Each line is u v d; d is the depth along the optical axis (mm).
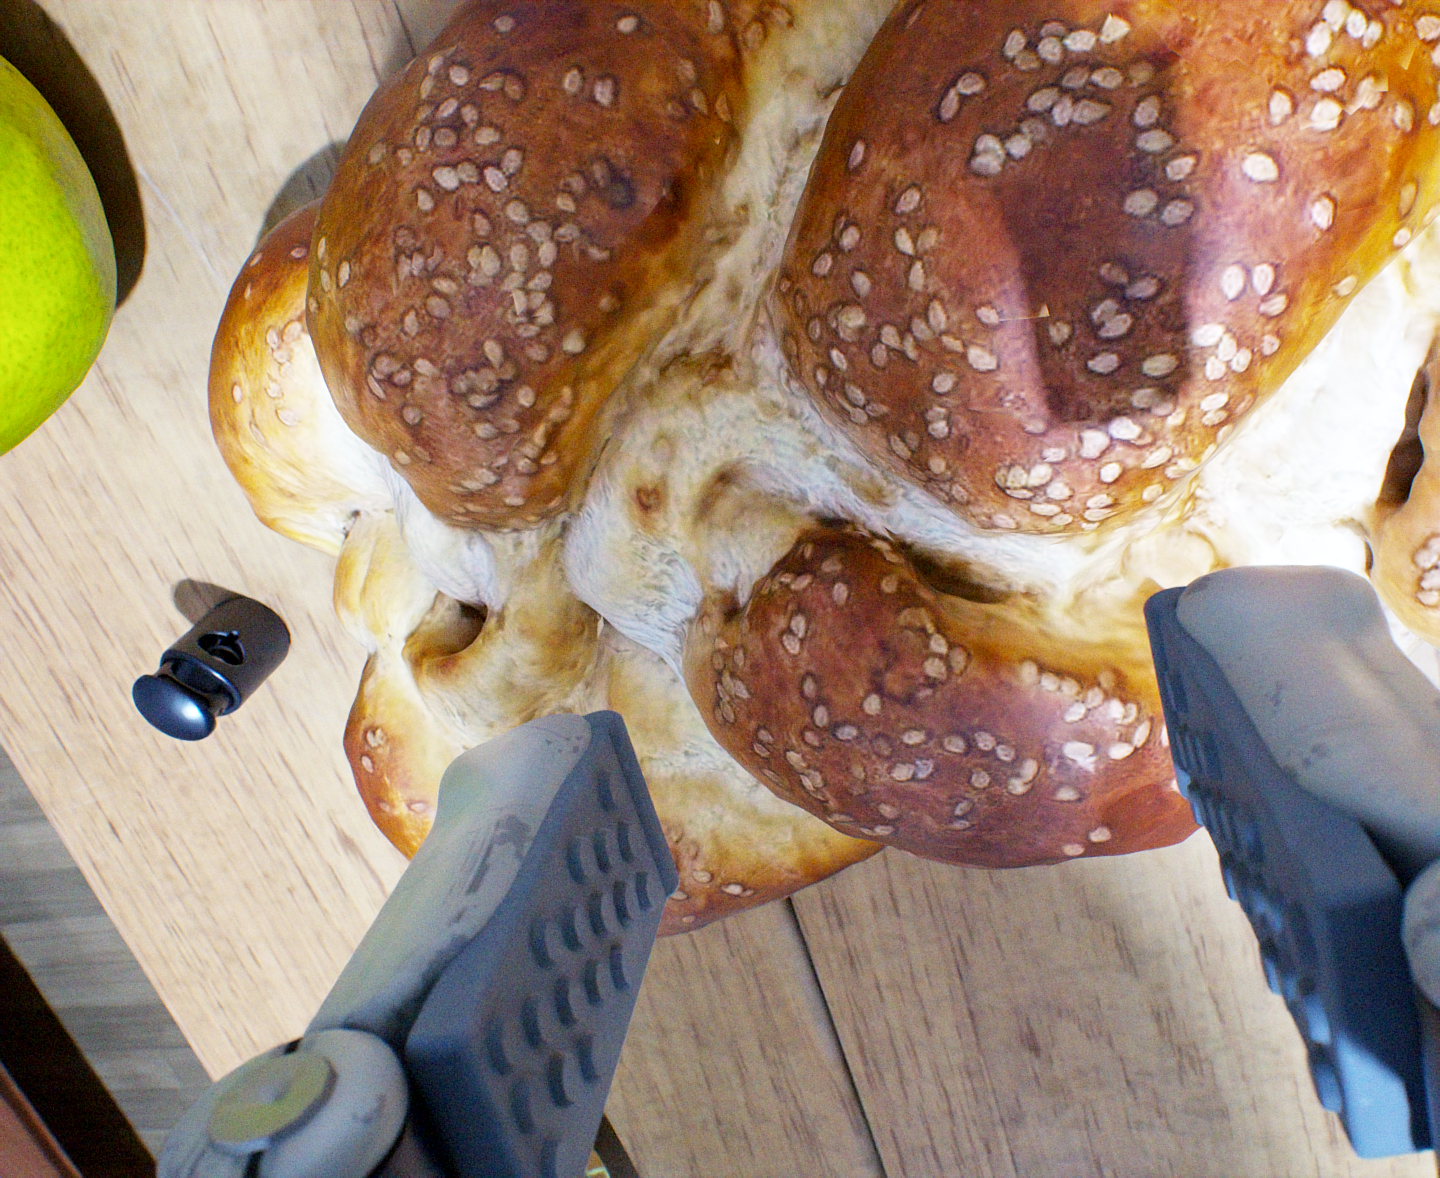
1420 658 207
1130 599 155
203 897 305
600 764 92
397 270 143
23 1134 1393
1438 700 69
